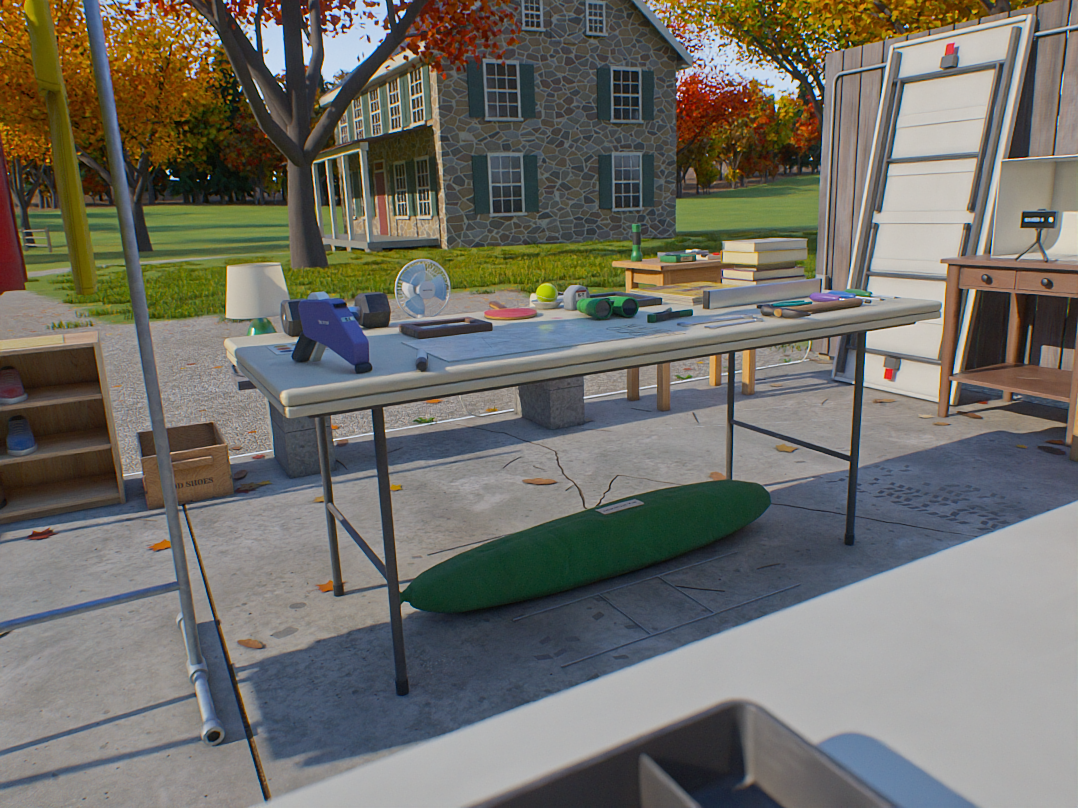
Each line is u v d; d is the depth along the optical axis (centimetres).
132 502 300.1
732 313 214.7
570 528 218.0
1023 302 383.3
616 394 440.4
